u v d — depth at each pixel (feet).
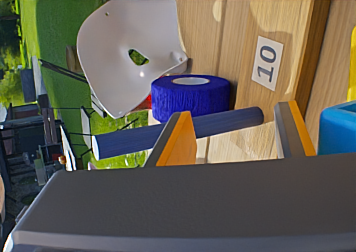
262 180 0.207
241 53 1.047
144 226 0.194
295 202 0.183
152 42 1.417
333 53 0.727
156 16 1.405
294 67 0.762
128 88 1.343
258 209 0.185
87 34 1.321
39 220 0.219
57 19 23.122
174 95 0.997
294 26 0.736
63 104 27.112
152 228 0.191
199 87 1.011
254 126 0.912
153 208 0.207
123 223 0.200
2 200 39.833
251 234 0.170
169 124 0.412
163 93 1.021
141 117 9.226
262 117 0.896
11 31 137.572
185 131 0.412
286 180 0.201
